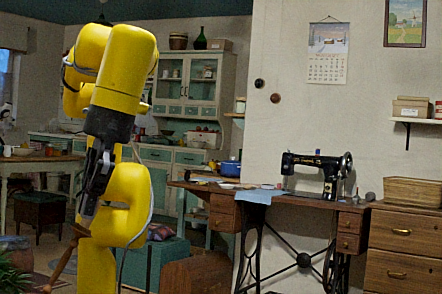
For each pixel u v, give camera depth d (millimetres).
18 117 7113
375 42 3164
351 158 3032
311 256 3255
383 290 2683
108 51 831
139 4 5926
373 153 3165
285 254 3446
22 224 5334
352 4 3237
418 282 2592
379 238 2702
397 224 2656
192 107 6139
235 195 3109
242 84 6185
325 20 3327
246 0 5388
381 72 3145
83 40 882
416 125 3036
